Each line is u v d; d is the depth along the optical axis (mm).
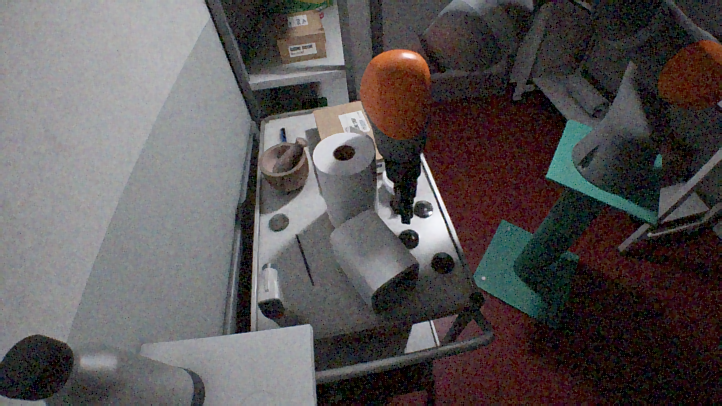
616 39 559
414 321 646
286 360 408
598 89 2191
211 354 414
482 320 631
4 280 250
